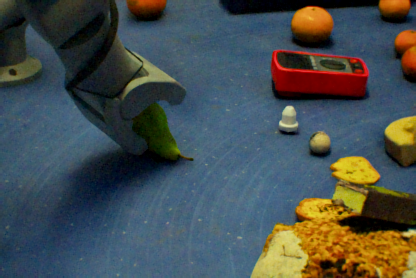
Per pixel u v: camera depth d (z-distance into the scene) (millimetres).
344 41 1439
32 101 1211
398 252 706
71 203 975
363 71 1234
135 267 870
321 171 1050
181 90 1025
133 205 974
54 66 1323
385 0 1517
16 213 954
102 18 875
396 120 1178
